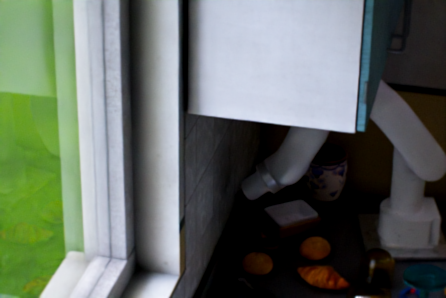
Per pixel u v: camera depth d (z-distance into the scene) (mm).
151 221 2326
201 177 2445
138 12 2130
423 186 2795
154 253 2358
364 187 3090
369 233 2883
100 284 2238
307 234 2900
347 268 2765
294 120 2186
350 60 2106
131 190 2287
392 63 2917
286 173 2589
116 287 2256
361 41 2091
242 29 2129
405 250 2815
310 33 2102
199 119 2363
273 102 2180
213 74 2184
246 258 2744
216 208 2632
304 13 2087
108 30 2098
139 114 2224
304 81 2146
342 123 2166
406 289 2671
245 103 2195
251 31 2127
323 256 2788
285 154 2583
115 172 2229
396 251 2810
